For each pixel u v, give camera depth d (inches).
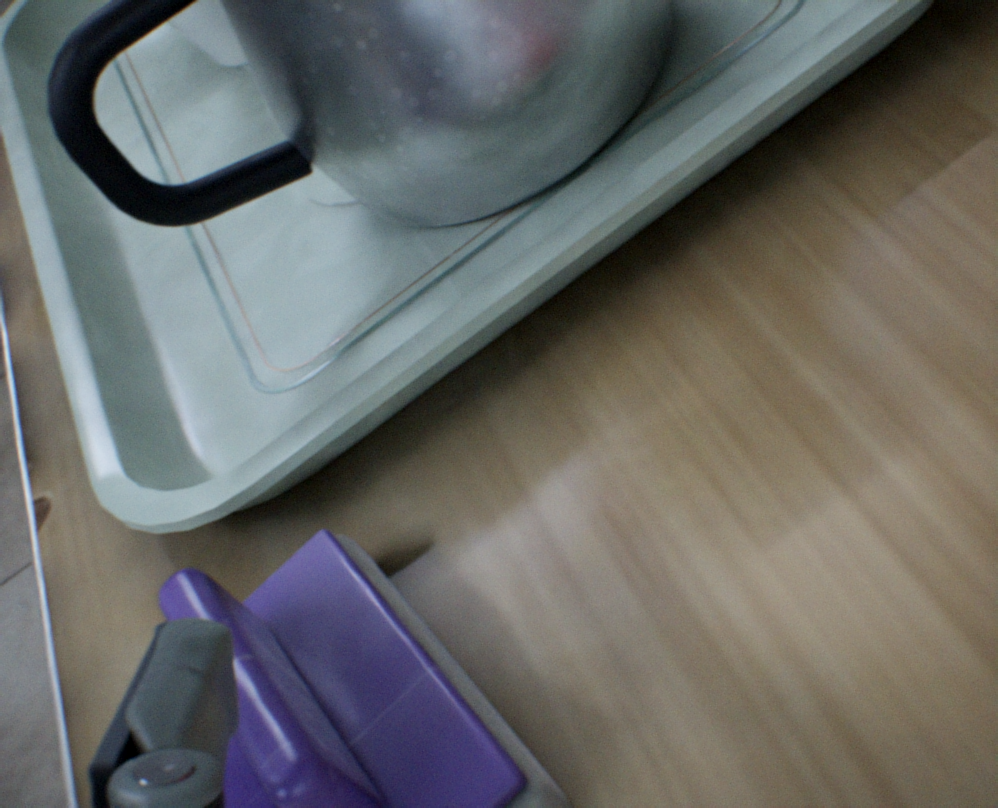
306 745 10.02
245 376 16.01
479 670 12.12
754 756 10.42
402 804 10.65
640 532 12.16
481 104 14.10
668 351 13.26
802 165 13.86
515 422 13.69
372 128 14.42
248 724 10.29
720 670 10.98
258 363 16.03
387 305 15.50
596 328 13.92
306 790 9.85
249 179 15.49
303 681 11.88
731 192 14.13
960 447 11.12
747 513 11.73
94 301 17.64
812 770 10.13
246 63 19.84
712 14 15.76
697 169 13.85
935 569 10.60
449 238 15.68
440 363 14.06
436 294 15.20
